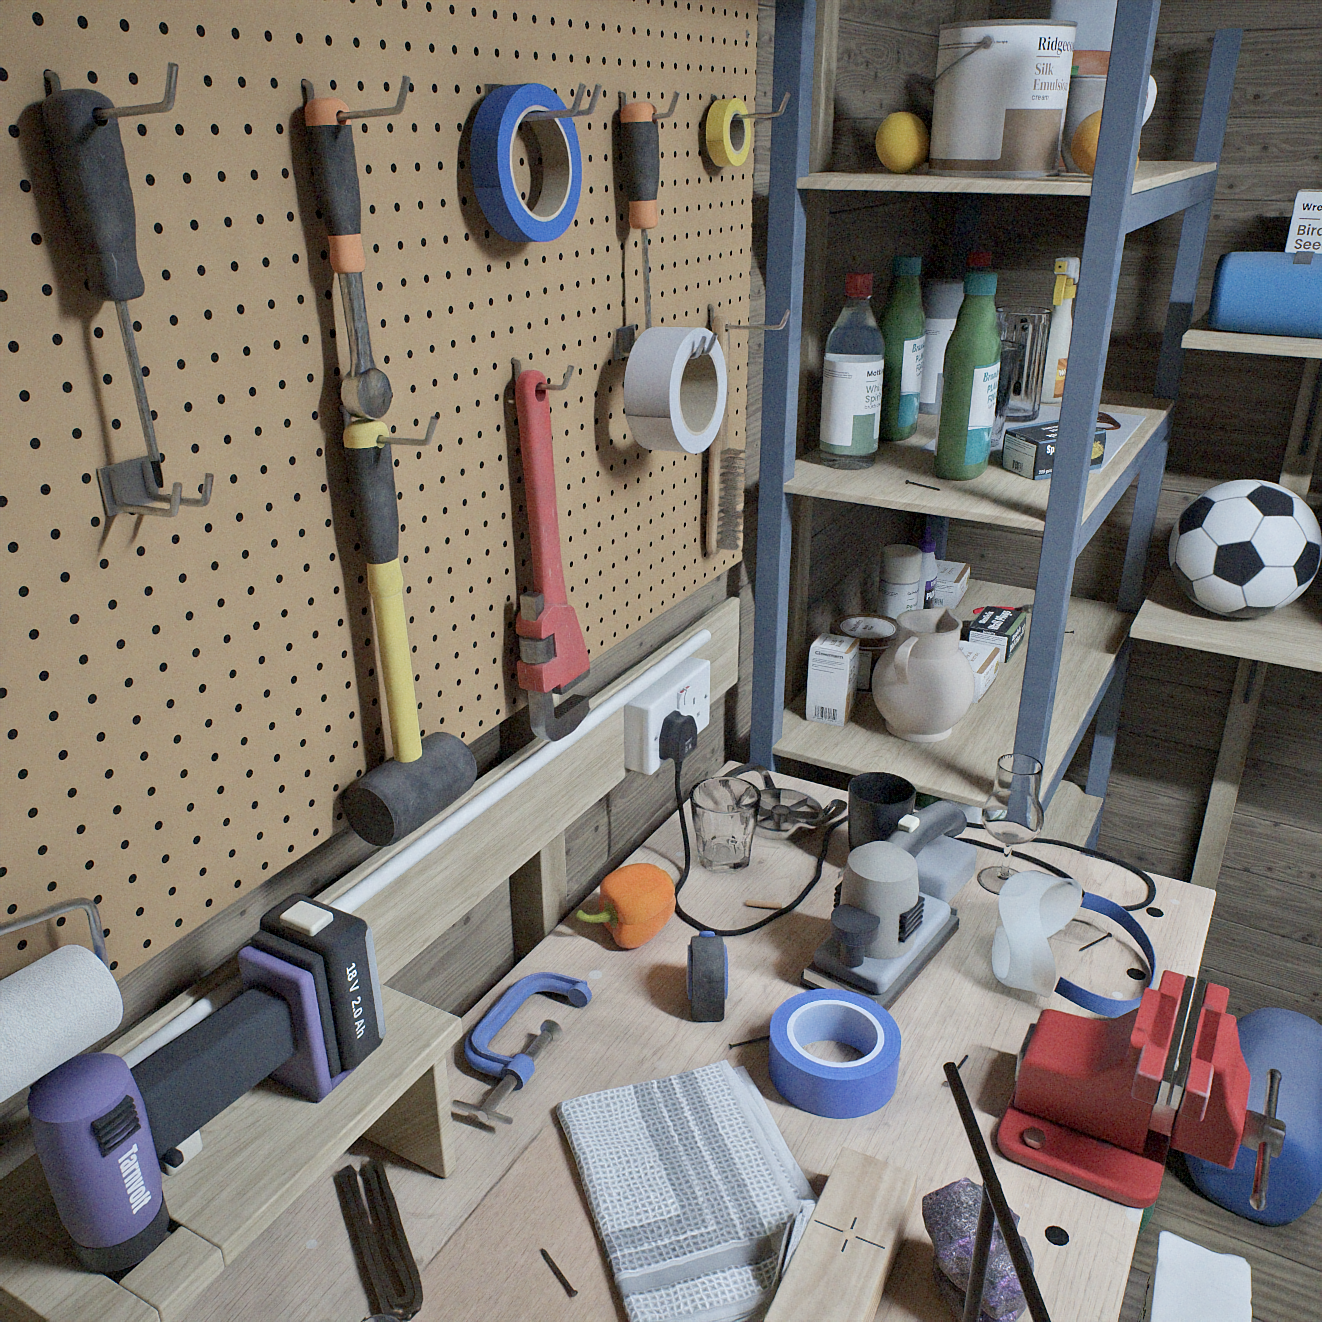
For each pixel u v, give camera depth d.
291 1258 0.913
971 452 1.486
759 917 1.303
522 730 1.184
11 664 0.646
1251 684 2.089
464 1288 0.885
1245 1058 2.041
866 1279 0.852
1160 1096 0.916
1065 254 2.036
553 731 1.086
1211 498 1.836
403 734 0.902
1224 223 1.902
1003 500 1.430
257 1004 0.789
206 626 0.759
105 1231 0.692
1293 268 1.613
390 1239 0.918
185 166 0.678
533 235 0.909
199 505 0.676
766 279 1.413
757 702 1.642
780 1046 1.057
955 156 1.343
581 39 0.976
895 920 1.159
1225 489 1.833
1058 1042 1.023
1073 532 1.341
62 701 0.679
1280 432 1.971
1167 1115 0.976
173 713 0.750
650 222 1.062
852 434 1.531
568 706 1.114
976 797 1.532
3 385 0.611
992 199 2.062
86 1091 0.666
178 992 0.895
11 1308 0.706
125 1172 0.684
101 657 0.695
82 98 0.584
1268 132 1.829
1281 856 2.228
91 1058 0.689
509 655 1.068
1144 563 2.060
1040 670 1.420
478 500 0.981
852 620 1.841
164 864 0.769
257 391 0.756
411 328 0.869
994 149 1.318
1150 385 2.044
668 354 1.063
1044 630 1.399
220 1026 0.767
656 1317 0.850
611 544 1.187
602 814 1.435
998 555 2.289
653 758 1.318
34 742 0.668
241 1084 0.774
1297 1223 1.972
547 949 1.253
